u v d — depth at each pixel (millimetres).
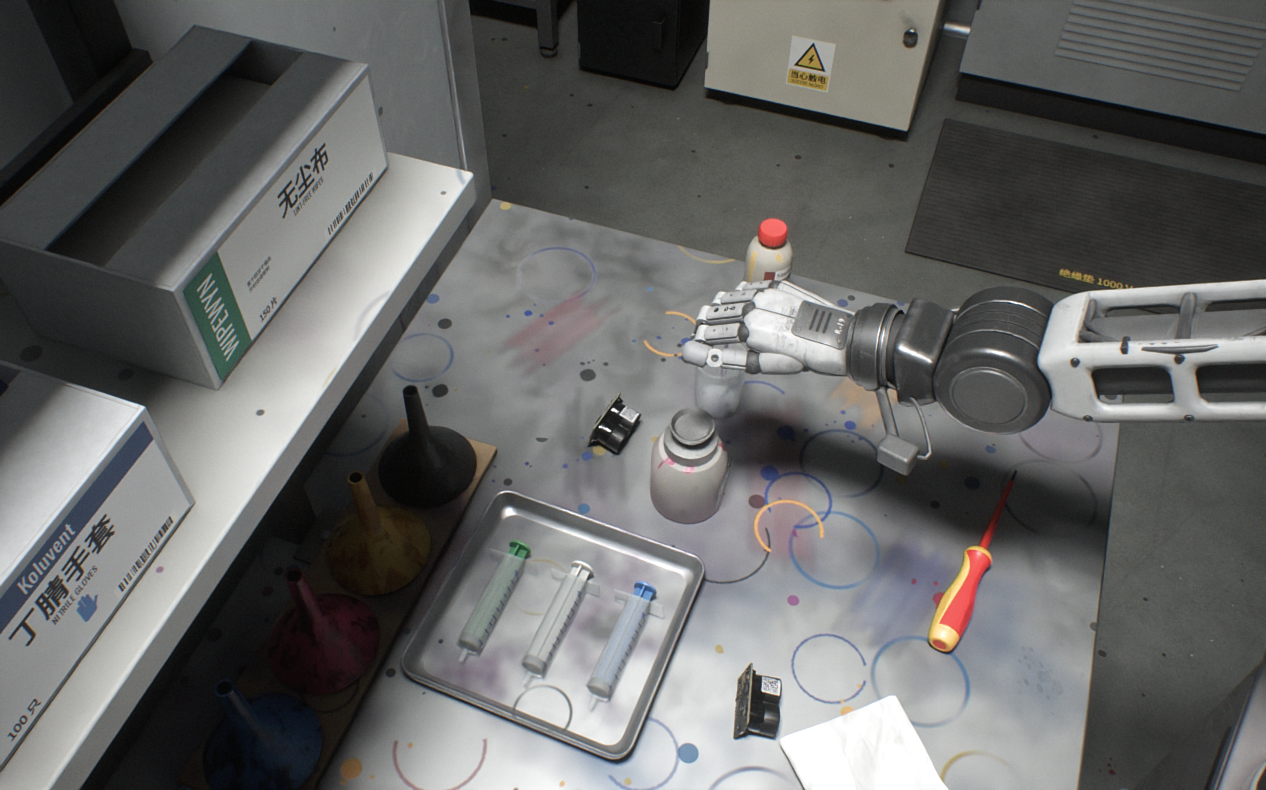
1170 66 2519
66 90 655
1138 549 1993
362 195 584
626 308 1167
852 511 1008
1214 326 692
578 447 1054
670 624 935
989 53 2652
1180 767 1315
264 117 529
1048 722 883
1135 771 1743
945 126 2740
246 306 509
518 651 920
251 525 479
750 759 866
